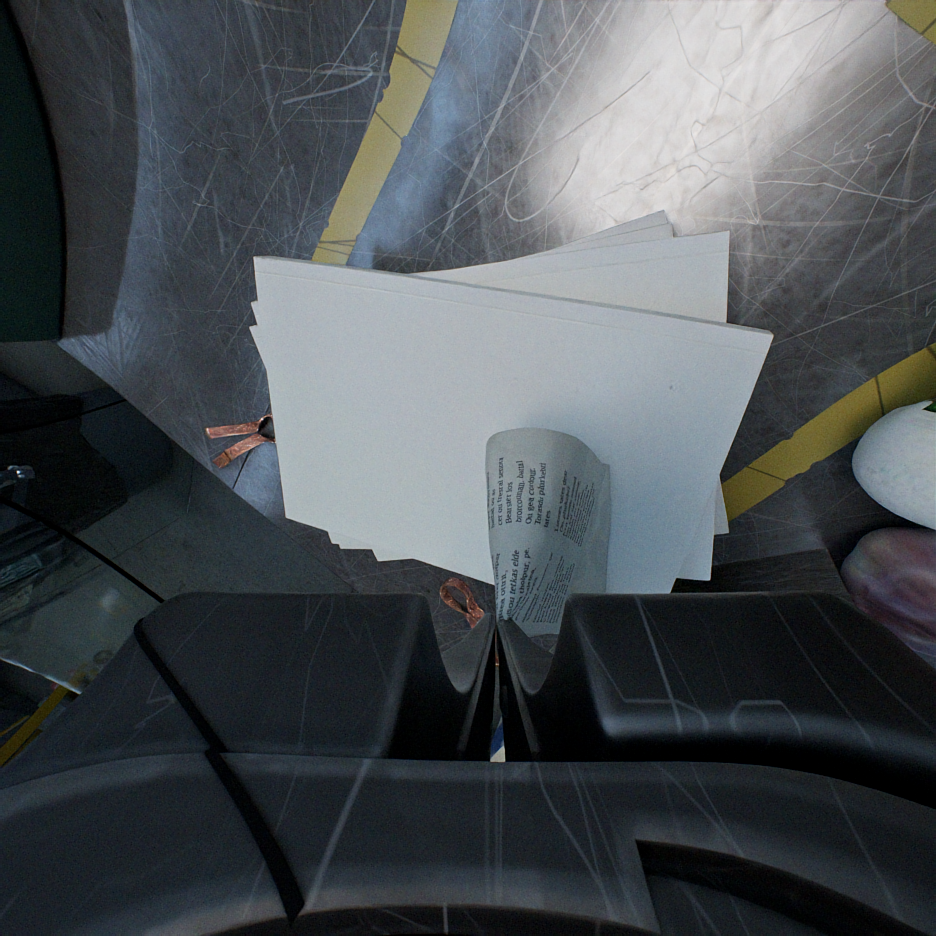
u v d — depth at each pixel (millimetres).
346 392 227
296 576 2091
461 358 197
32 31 263
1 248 305
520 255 221
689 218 191
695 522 193
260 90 230
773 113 171
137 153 270
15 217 298
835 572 214
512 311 181
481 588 327
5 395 2116
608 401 184
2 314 331
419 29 196
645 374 174
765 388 209
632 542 208
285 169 242
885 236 175
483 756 86
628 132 185
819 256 182
